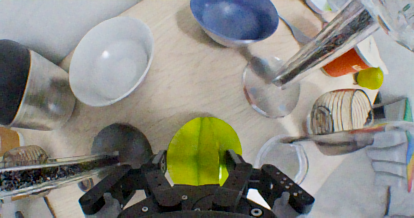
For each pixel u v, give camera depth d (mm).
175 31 231
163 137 206
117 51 204
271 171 106
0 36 80
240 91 216
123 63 209
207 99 214
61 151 199
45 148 198
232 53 225
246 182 94
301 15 245
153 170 113
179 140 162
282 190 83
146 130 207
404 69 398
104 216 65
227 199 68
